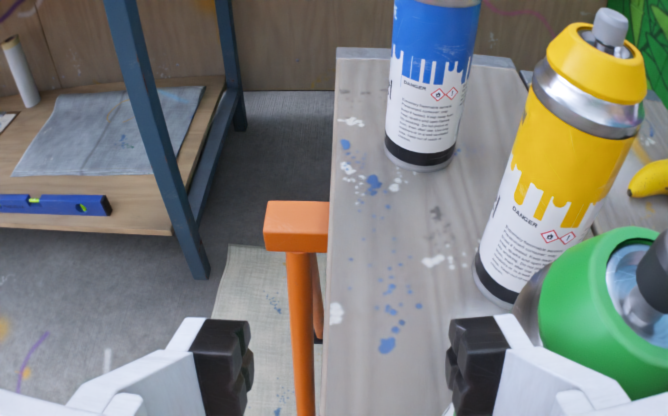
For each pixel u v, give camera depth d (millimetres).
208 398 90
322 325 858
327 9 1267
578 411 60
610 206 367
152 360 82
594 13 1174
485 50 1329
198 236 1041
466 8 286
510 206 254
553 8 1189
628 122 181
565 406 62
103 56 1381
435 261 332
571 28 189
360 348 287
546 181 221
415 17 299
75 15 1256
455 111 356
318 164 1412
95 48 1355
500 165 404
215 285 1115
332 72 1429
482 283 308
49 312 1043
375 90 488
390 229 355
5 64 1372
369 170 400
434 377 271
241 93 1435
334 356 283
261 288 1108
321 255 1174
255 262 1161
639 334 83
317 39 1343
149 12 1269
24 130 1274
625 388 81
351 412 257
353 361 281
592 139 190
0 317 1019
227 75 1368
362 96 480
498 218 271
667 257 78
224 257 1174
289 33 1330
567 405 62
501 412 85
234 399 89
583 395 64
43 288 1094
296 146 1472
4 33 1274
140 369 78
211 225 1249
